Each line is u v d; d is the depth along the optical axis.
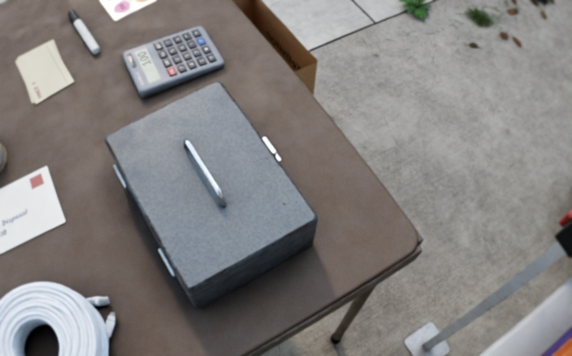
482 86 1.714
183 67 0.831
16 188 0.769
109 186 0.768
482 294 1.421
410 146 1.615
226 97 0.721
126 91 0.838
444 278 1.443
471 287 1.430
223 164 0.679
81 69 0.861
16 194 0.765
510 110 1.674
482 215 1.518
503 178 1.568
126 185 0.695
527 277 0.789
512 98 1.695
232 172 0.675
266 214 0.651
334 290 0.701
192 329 0.683
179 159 0.684
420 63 1.751
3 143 0.805
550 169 1.580
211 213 0.653
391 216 0.742
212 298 0.682
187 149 0.689
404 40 1.795
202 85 0.838
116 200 0.759
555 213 1.516
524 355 0.631
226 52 0.865
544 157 1.599
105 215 0.750
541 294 1.413
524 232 1.493
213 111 0.712
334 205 0.750
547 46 1.806
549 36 1.830
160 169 0.678
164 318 0.689
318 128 0.802
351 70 1.737
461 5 1.881
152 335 0.680
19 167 0.786
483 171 1.578
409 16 1.846
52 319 0.635
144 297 0.701
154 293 0.703
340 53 1.767
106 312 0.693
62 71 0.858
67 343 0.620
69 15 0.902
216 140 0.694
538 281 1.429
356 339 1.382
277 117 0.810
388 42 1.790
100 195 0.763
